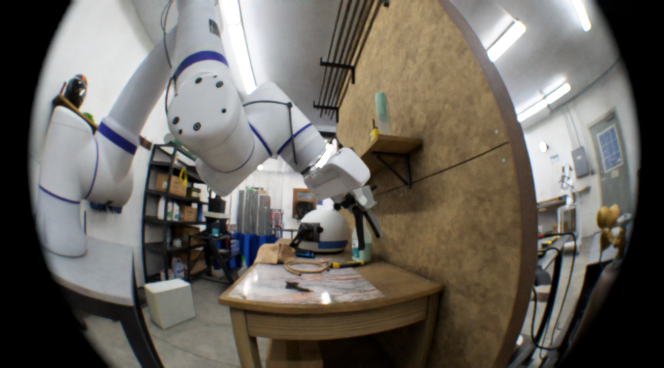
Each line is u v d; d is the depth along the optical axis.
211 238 1.859
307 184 0.474
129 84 0.272
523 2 0.674
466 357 0.200
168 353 0.394
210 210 2.293
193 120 0.170
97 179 0.186
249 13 1.260
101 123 0.212
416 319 0.361
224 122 0.184
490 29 1.170
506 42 1.172
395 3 0.727
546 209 1.962
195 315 1.050
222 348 0.737
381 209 0.883
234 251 2.297
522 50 1.219
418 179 0.604
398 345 0.492
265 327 0.304
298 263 0.719
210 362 0.529
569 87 1.263
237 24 1.268
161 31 1.108
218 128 0.180
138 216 1.292
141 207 1.367
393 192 0.778
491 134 0.317
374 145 0.609
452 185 0.439
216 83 0.188
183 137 0.165
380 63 0.965
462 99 0.404
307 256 0.897
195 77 0.187
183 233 1.964
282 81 2.249
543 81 1.493
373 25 1.062
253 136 0.319
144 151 1.455
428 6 0.483
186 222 1.860
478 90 0.346
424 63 0.564
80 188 0.128
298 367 0.374
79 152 0.124
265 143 0.350
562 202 1.591
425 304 0.378
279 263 0.704
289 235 6.122
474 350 0.194
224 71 0.228
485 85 0.322
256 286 0.413
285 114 0.364
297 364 0.379
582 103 1.206
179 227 1.971
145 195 1.428
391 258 0.721
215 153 0.211
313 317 0.334
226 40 1.508
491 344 0.162
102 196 0.208
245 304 0.303
